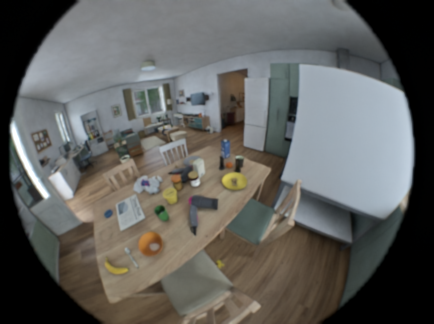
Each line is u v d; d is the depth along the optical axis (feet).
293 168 2.550
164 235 1.630
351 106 1.043
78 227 2.684
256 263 2.444
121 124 13.742
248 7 2.123
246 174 3.093
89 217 3.497
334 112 1.386
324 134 1.711
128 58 5.410
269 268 2.175
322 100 1.495
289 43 4.455
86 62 3.029
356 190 1.256
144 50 5.146
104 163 9.127
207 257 1.920
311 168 2.167
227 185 2.716
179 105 19.103
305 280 1.340
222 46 6.524
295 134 2.239
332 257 1.505
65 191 3.891
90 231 2.822
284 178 2.843
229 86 15.583
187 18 2.933
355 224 1.684
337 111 1.327
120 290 0.541
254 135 8.966
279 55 6.084
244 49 6.907
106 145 12.019
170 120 18.387
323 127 1.683
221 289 1.218
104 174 2.778
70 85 4.009
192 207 2.052
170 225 1.832
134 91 13.740
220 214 2.043
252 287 1.732
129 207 2.106
